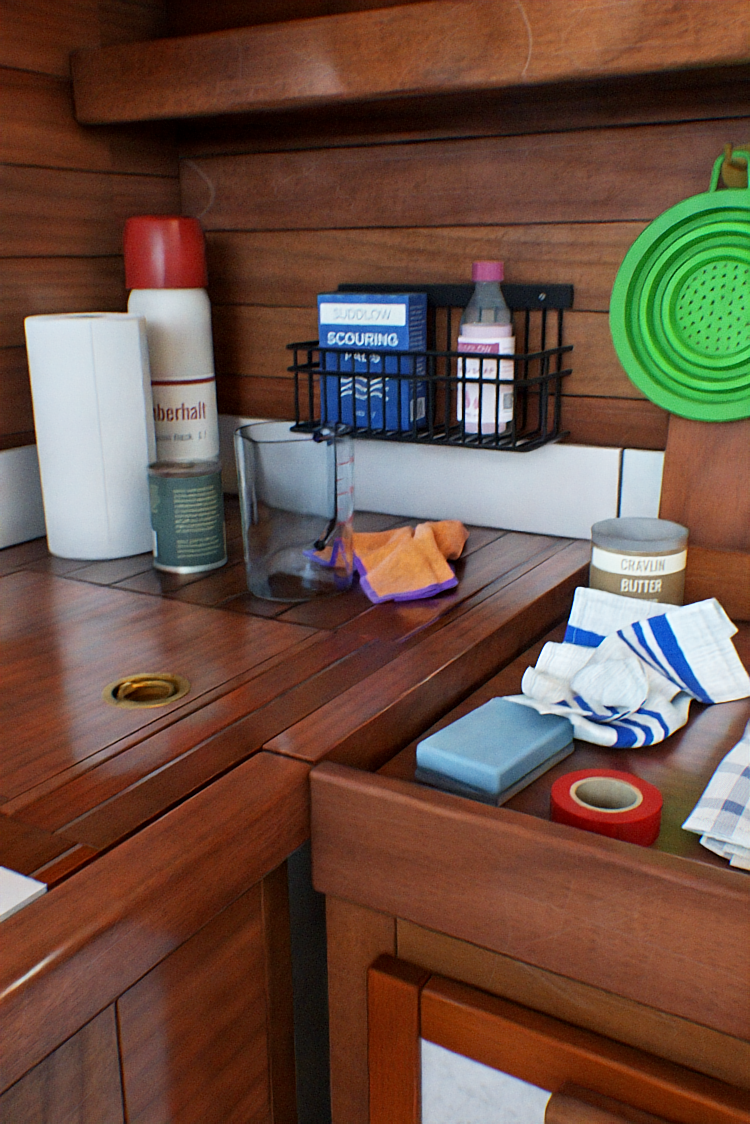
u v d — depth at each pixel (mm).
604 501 1087
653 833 608
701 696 797
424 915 606
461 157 1089
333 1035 693
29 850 548
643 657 808
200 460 1050
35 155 1093
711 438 982
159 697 759
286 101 994
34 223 1103
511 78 881
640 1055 566
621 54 831
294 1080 715
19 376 1112
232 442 1319
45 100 1095
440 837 586
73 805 592
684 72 868
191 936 552
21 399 1118
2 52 1044
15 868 532
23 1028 456
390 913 620
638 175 1005
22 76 1068
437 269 1134
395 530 1048
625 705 752
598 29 835
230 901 576
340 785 615
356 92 954
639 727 720
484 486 1154
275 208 1219
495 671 866
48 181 1112
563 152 1035
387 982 629
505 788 653
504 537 1125
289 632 853
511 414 1069
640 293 989
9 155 1066
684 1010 534
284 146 1193
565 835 553
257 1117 681
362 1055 684
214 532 1017
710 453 985
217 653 811
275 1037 687
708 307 961
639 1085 555
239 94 1016
